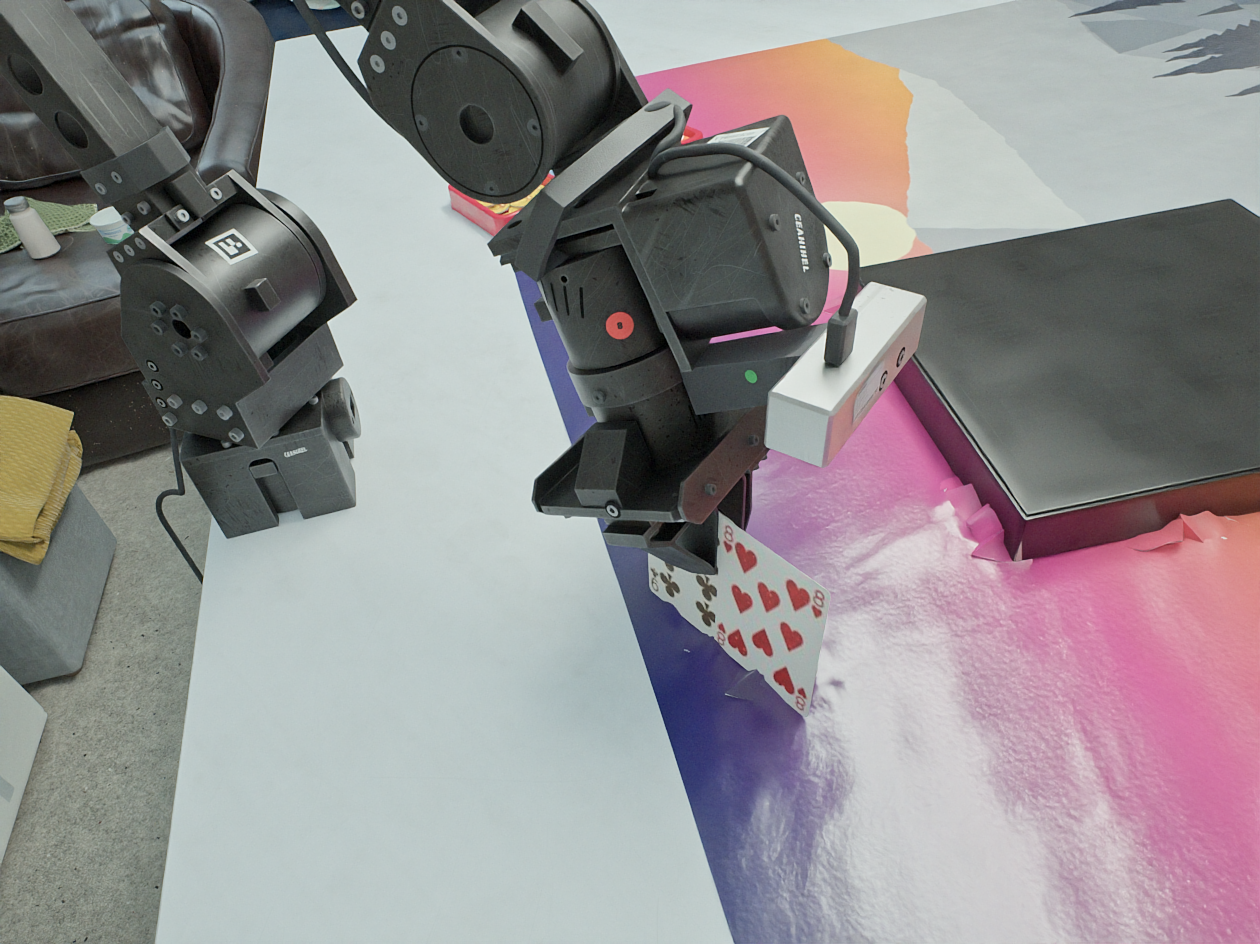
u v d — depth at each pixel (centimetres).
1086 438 49.9
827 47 108.3
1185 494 47.1
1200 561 47.0
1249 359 53.3
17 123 191.5
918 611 47.0
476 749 43.9
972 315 59.3
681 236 31.6
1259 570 46.4
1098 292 59.8
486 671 47.2
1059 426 50.8
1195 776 39.2
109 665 152.2
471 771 43.1
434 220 85.6
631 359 36.9
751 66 106.2
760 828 39.5
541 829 40.6
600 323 36.2
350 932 38.2
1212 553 47.2
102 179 44.0
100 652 154.5
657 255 32.5
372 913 38.6
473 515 55.8
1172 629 44.6
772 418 31.3
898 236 74.6
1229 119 83.8
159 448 194.8
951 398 53.5
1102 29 103.4
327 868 40.3
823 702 43.7
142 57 194.0
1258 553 47.1
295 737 45.5
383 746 44.6
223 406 49.4
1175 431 49.6
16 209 166.3
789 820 39.7
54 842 129.5
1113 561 47.9
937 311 60.1
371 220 87.1
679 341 35.0
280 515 57.7
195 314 44.7
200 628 51.4
